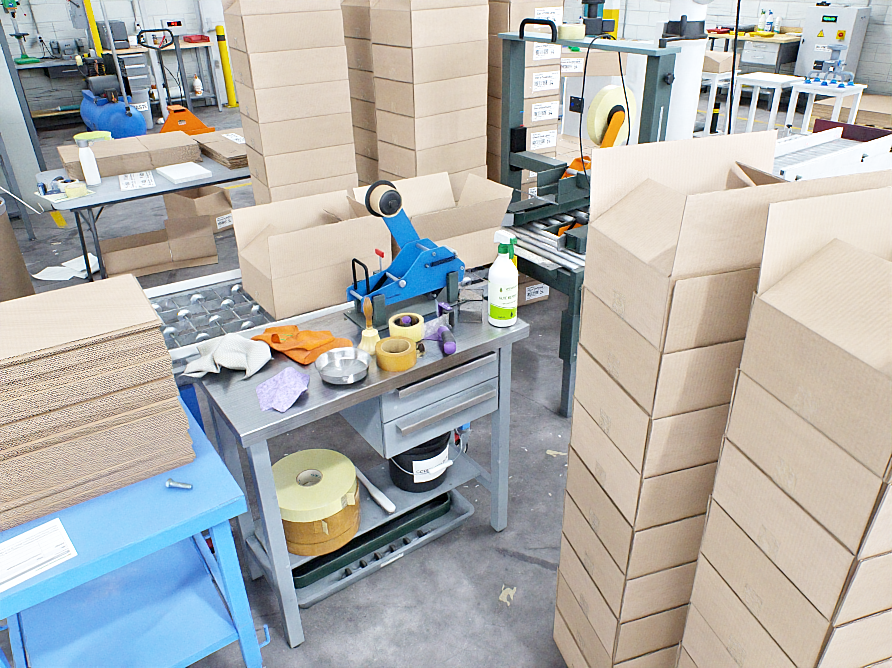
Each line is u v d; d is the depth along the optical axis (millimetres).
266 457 1732
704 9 4746
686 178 1469
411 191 2795
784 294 1092
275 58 3011
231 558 1596
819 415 1033
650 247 1272
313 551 2106
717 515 1334
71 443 1430
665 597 1619
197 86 9363
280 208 2469
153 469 1563
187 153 4208
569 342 2865
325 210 2536
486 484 2437
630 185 1435
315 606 2212
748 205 1154
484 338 1984
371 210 1983
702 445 1405
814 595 1110
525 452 2870
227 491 1525
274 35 2972
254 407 1704
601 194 1423
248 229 2423
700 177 1478
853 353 956
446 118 3230
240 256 2414
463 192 2881
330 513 2060
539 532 2472
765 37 8530
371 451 2899
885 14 7901
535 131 3591
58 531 1428
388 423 1938
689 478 1438
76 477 1469
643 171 1432
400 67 3078
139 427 1496
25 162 5604
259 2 2893
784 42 8306
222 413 1705
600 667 1770
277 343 1971
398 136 3255
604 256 1397
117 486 1535
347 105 3268
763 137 1489
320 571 2289
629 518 1483
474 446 2913
